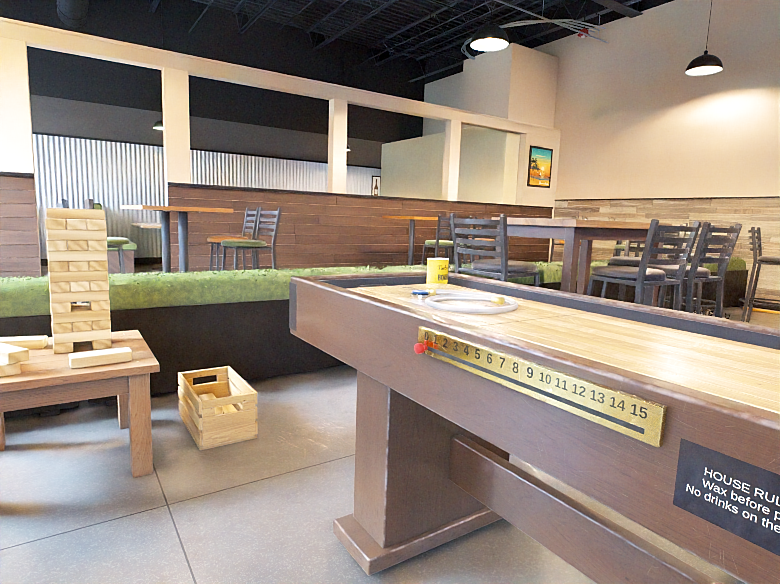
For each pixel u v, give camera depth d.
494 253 2.856
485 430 0.914
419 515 1.459
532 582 1.393
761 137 6.413
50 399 1.688
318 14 9.583
